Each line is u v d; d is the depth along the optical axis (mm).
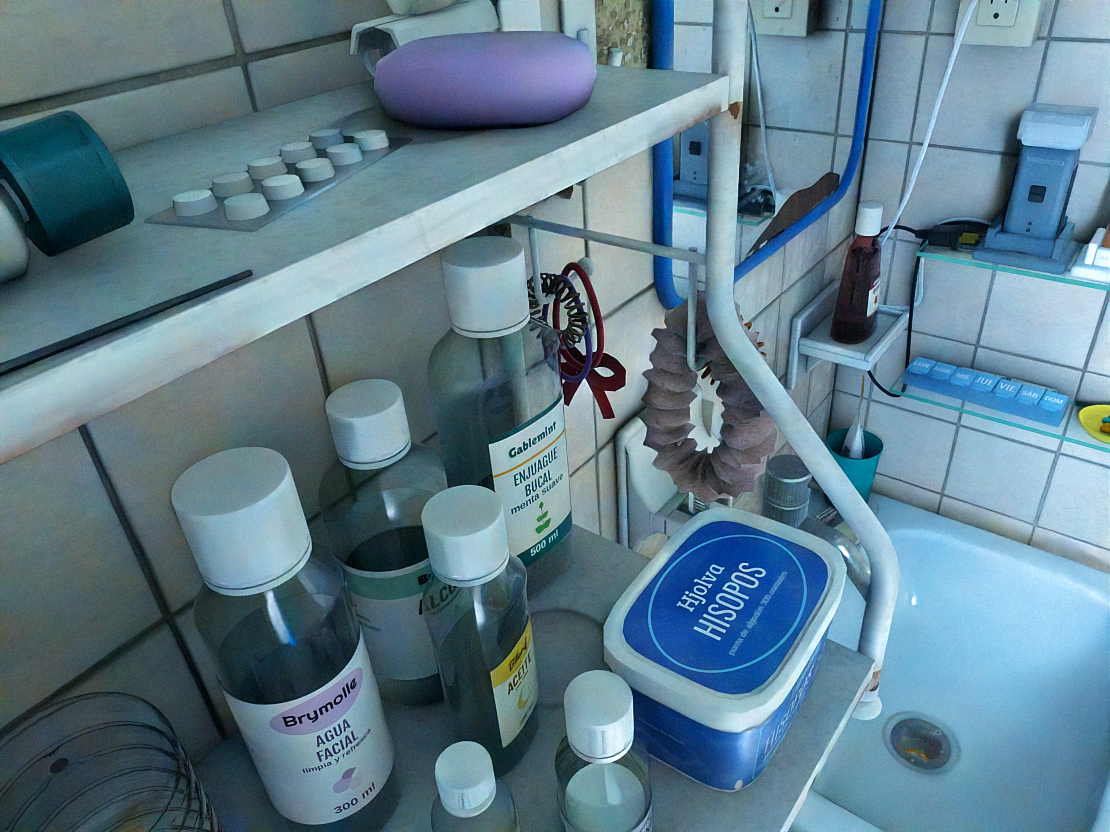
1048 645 997
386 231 224
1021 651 1015
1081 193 858
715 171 372
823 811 755
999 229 866
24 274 210
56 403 168
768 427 456
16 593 334
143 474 363
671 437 493
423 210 233
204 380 374
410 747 424
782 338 937
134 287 198
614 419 685
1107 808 741
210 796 409
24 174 192
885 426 1127
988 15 808
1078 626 970
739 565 418
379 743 369
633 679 370
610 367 545
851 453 1051
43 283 204
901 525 1065
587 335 517
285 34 357
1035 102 847
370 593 396
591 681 331
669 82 342
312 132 291
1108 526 1004
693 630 385
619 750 325
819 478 417
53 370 166
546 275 505
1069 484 1009
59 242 203
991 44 819
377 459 370
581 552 537
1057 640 990
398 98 293
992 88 863
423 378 487
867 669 445
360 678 345
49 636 351
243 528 286
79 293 197
